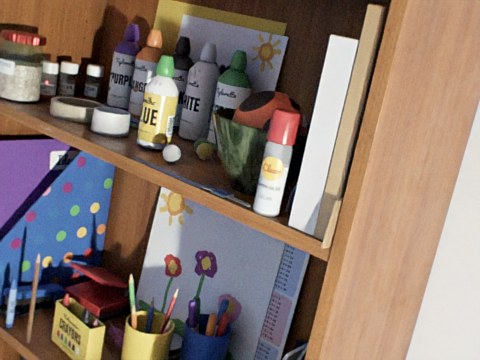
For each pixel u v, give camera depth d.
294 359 0.800
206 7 1.123
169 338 1.021
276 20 1.034
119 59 1.155
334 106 0.676
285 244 1.045
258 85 1.052
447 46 0.713
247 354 1.085
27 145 1.198
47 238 1.218
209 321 1.020
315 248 0.695
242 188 0.812
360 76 0.653
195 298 1.064
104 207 1.308
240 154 0.779
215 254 1.130
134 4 1.237
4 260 1.157
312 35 0.994
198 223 1.155
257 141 0.763
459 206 0.886
